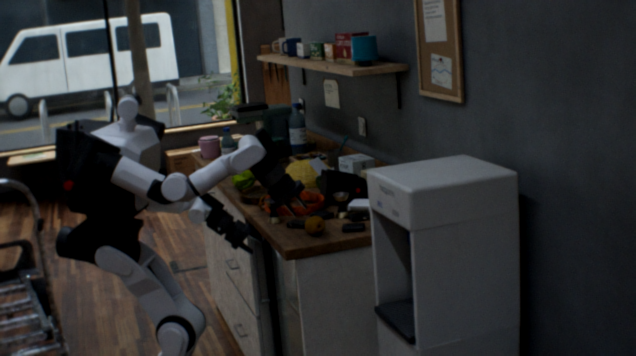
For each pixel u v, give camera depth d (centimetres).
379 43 288.1
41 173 735.1
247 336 323.4
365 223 245.5
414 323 208.4
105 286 465.5
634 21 153.5
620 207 167.8
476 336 204.0
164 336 246.9
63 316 421.1
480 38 216.1
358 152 325.8
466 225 196.0
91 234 246.1
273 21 782.2
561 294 195.9
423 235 192.5
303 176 300.4
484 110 220.6
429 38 244.5
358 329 239.3
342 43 285.2
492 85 214.0
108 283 470.6
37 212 332.1
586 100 173.9
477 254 198.9
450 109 241.1
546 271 201.4
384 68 262.7
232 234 277.1
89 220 248.0
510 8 198.5
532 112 196.6
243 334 332.8
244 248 280.9
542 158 195.5
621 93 161.5
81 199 239.9
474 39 219.4
